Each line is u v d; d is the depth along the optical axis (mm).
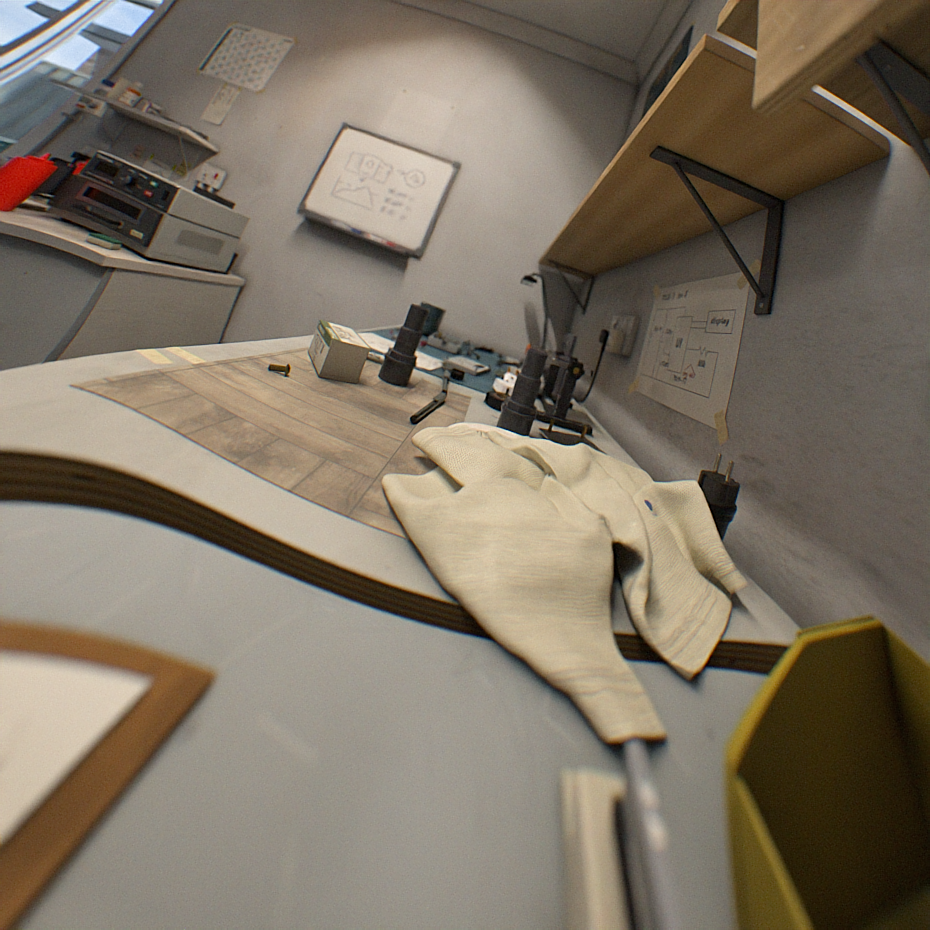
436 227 1458
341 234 1388
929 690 114
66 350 636
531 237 1512
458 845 77
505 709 101
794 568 217
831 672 108
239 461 182
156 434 163
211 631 95
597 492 264
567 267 1312
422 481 257
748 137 334
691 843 90
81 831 71
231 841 72
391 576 150
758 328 389
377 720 88
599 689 109
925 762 113
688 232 621
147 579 102
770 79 156
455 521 180
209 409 217
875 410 216
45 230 664
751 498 296
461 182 1520
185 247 932
